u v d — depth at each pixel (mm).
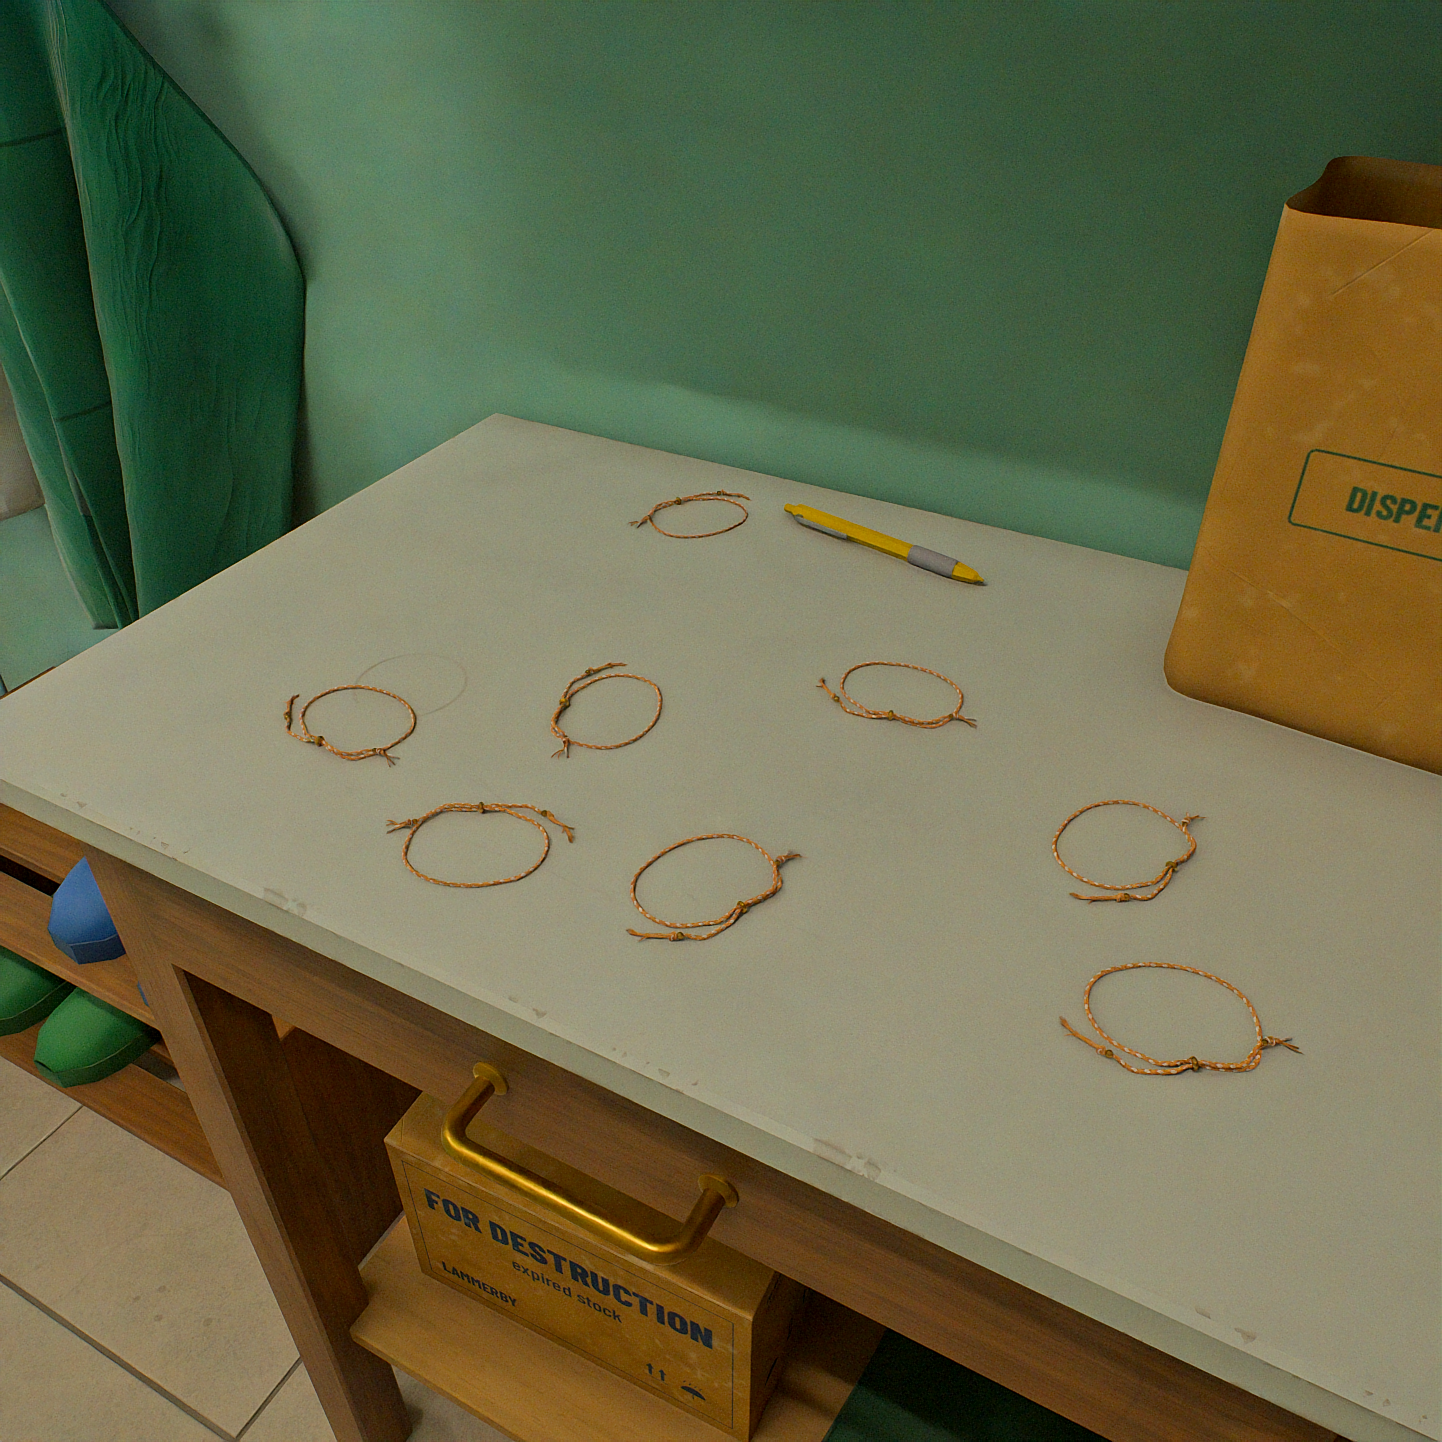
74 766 544
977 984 440
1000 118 608
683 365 775
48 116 818
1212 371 624
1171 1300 347
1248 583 536
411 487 768
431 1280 933
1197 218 589
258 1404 1069
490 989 439
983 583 669
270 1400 1074
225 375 921
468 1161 480
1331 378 477
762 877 485
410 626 636
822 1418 851
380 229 834
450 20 725
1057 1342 418
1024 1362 435
